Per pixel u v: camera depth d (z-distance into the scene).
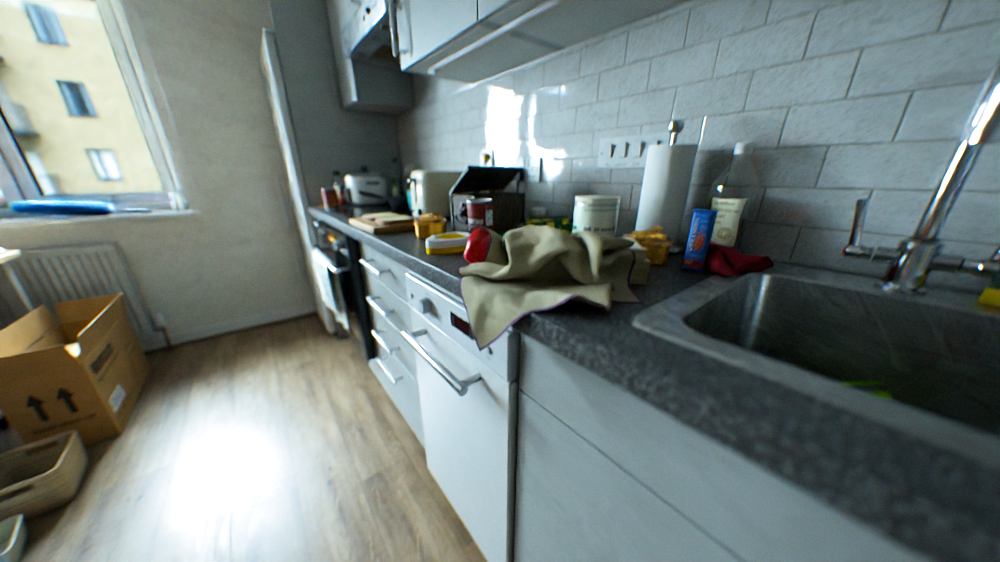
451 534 0.993
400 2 1.050
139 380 1.675
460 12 0.822
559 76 0.990
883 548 0.224
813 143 0.589
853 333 0.505
